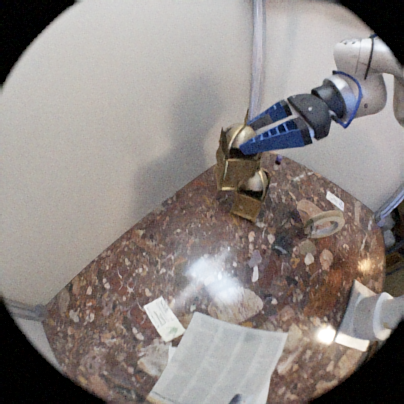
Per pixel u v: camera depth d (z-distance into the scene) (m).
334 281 0.192
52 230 0.146
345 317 0.109
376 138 0.189
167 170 0.355
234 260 0.277
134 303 0.203
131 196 0.299
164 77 0.199
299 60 0.244
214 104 0.349
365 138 0.230
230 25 0.180
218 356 0.126
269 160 0.538
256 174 0.260
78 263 0.220
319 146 0.408
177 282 0.246
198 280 0.249
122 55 0.113
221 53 0.241
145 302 0.209
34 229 0.106
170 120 0.276
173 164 0.361
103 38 0.068
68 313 0.130
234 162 0.230
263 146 0.173
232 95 0.382
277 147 0.160
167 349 0.137
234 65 0.300
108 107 0.158
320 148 0.409
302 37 0.165
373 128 0.183
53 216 0.144
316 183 0.433
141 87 0.181
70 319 0.120
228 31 0.194
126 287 0.227
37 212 0.110
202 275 0.257
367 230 0.253
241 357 0.119
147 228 0.341
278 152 0.579
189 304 0.212
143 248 0.300
